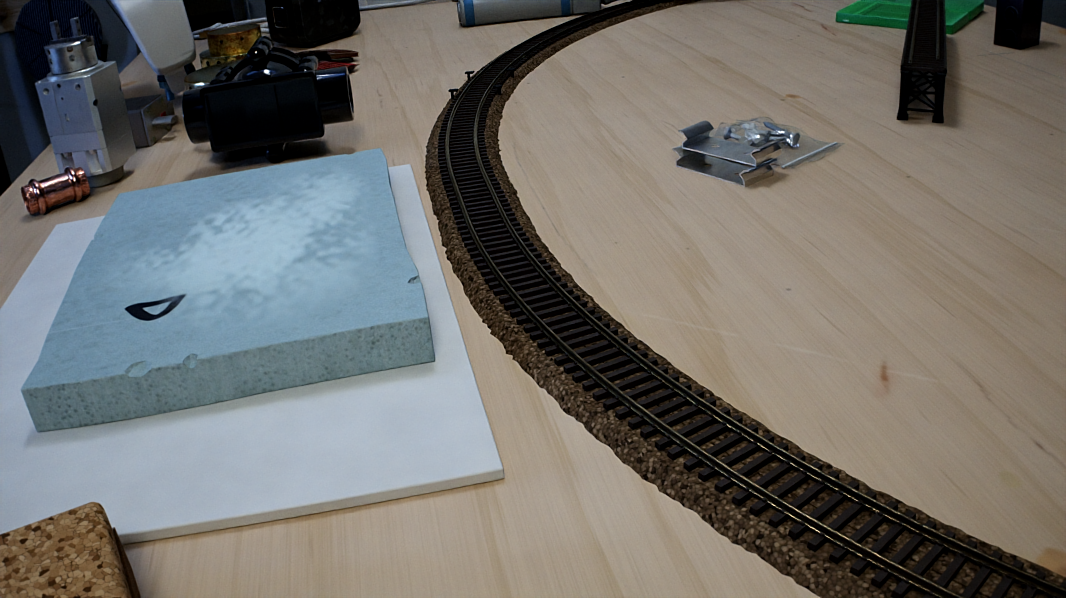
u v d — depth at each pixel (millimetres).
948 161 489
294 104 555
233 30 879
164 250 404
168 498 272
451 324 359
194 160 606
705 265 397
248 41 869
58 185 537
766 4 944
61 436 306
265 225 416
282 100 553
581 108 630
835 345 329
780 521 240
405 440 292
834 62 702
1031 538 229
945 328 332
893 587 215
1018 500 243
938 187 456
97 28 1887
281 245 394
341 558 250
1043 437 267
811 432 284
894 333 332
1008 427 274
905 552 222
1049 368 300
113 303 358
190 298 356
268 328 327
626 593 230
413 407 309
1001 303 344
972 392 293
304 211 428
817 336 335
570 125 596
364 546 254
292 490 272
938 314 341
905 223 419
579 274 399
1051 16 1339
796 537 235
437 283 392
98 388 306
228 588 241
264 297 351
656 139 557
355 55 836
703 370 322
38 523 225
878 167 487
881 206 439
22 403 328
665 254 410
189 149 632
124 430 308
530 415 307
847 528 236
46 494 276
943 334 328
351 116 565
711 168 502
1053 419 274
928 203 438
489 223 443
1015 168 473
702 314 358
